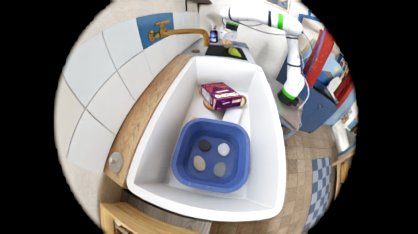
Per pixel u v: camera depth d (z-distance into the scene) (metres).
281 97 0.634
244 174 0.318
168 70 0.463
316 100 0.664
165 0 0.221
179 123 0.518
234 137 0.462
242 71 0.587
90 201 0.081
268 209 0.164
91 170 0.136
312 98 0.674
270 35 0.706
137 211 0.211
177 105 0.454
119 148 0.239
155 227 0.160
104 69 0.161
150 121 0.306
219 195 0.371
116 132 0.258
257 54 0.965
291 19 0.201
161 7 0.239
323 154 0.943
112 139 0.241
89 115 0.145
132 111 0.317
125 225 0.096
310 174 0.822
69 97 0.067
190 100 0.644
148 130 0.288
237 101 0.517
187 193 0.324
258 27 0.679
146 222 0.167
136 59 0.275
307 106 0.783
